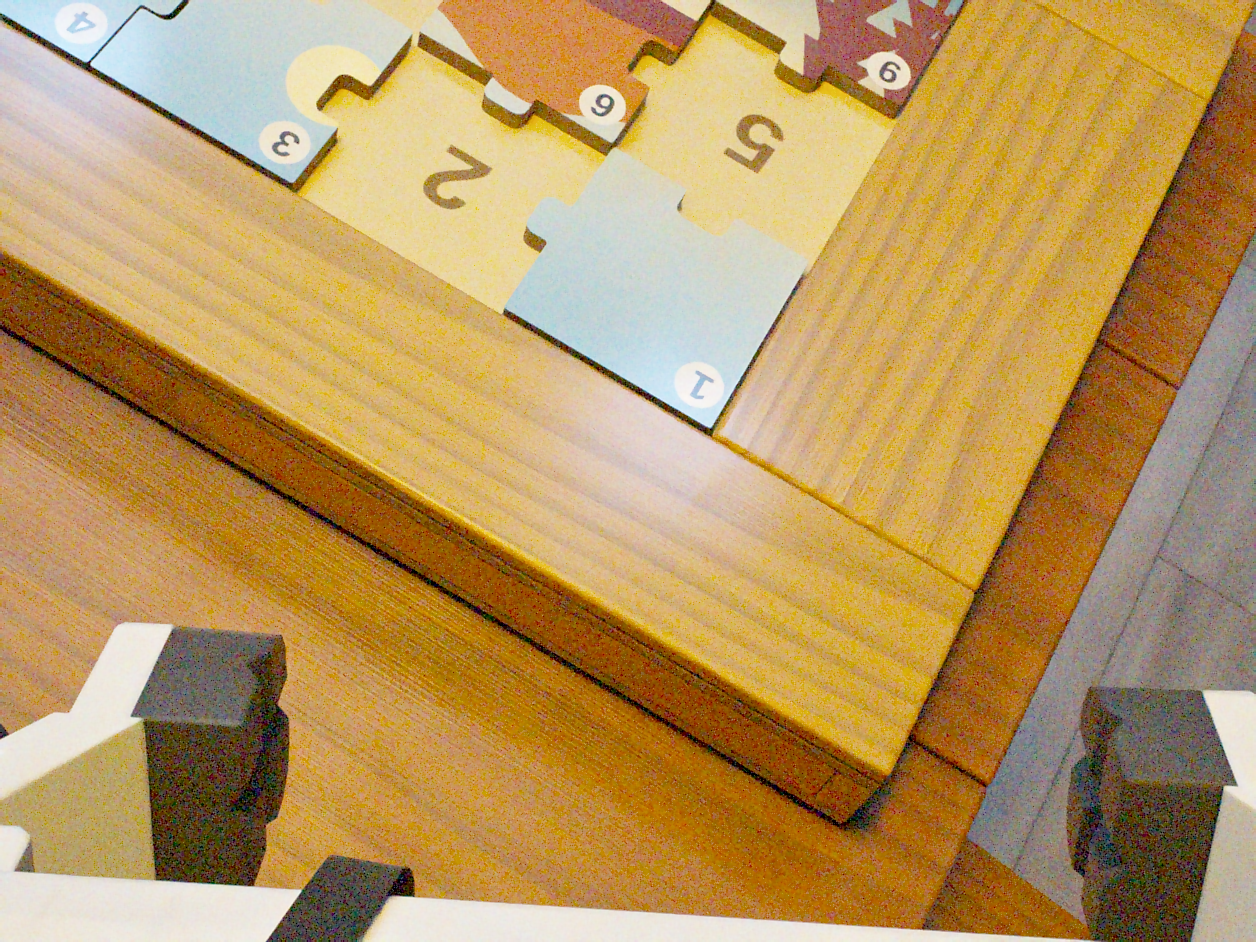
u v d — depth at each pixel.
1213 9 0.708
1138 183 0.663
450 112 0.624
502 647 0.590
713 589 0.560
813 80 0.654
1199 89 0.689
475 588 0.580
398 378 0.568
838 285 0.617
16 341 0.600
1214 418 1.620
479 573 0.571
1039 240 0.643
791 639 0.559
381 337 0.573
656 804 0.579
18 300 0.578
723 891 0.572
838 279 0.618
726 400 0.589
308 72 0.609
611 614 0.552
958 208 0.641
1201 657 1.516
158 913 0.128
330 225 0.586
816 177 0.644
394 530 0.576
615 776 0.580
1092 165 0.662
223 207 0.581
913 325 0.617
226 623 0.575
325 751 0.564
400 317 0.578
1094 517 0.657
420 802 0.564
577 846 0.568
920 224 0.635
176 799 0.167
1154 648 1.510
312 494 0.584
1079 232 0.648
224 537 0.587
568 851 0.567
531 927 0.129
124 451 0.592
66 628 0.564
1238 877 0.162
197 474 0.594
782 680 0.552
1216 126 0.748
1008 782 1.433
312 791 0.558
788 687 0.552
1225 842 0.163
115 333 0.565
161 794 0.167
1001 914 0.905
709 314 0.602
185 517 0.587
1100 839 0.172
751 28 0.660
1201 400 1.626
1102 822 0.174
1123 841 0.166
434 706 0.577
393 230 0.600
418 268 0.586
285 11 0.618
